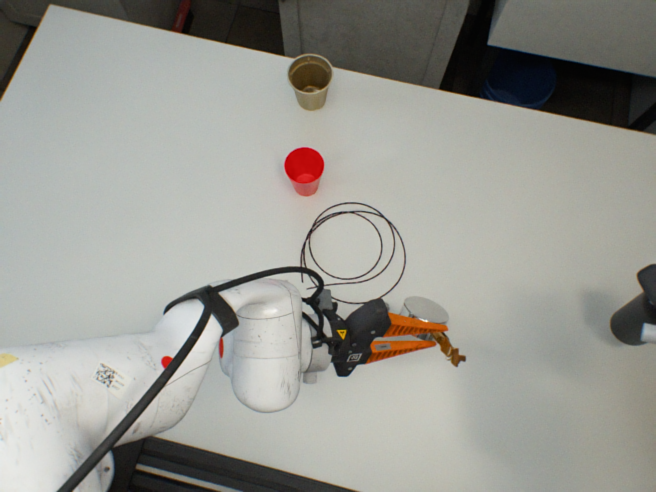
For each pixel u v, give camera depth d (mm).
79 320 904
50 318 905
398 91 1057
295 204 977
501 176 1000
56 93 1046
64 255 941
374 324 617
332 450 843
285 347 507
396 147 1017
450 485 829
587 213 977
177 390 382
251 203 977
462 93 1877
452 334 904
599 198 987
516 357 893
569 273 940
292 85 960
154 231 957
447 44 1407
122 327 901
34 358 315
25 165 996
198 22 1962
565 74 1907
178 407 386
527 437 853
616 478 835
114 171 994
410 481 830
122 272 932
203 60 1075
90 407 323
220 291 445
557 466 840
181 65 1070
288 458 838
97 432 330
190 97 1047
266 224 964
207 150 1010
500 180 997
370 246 952
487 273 939
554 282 935
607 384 880
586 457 844
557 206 981
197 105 1041
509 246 955
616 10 1131
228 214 969
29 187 981
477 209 978
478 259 947
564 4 1147
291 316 512
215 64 1072
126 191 981
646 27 1155
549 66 1652
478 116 1041
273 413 860
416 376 881
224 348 576
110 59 1073
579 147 1021
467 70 1908
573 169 1006
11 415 285
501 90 1873
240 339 510
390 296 923
